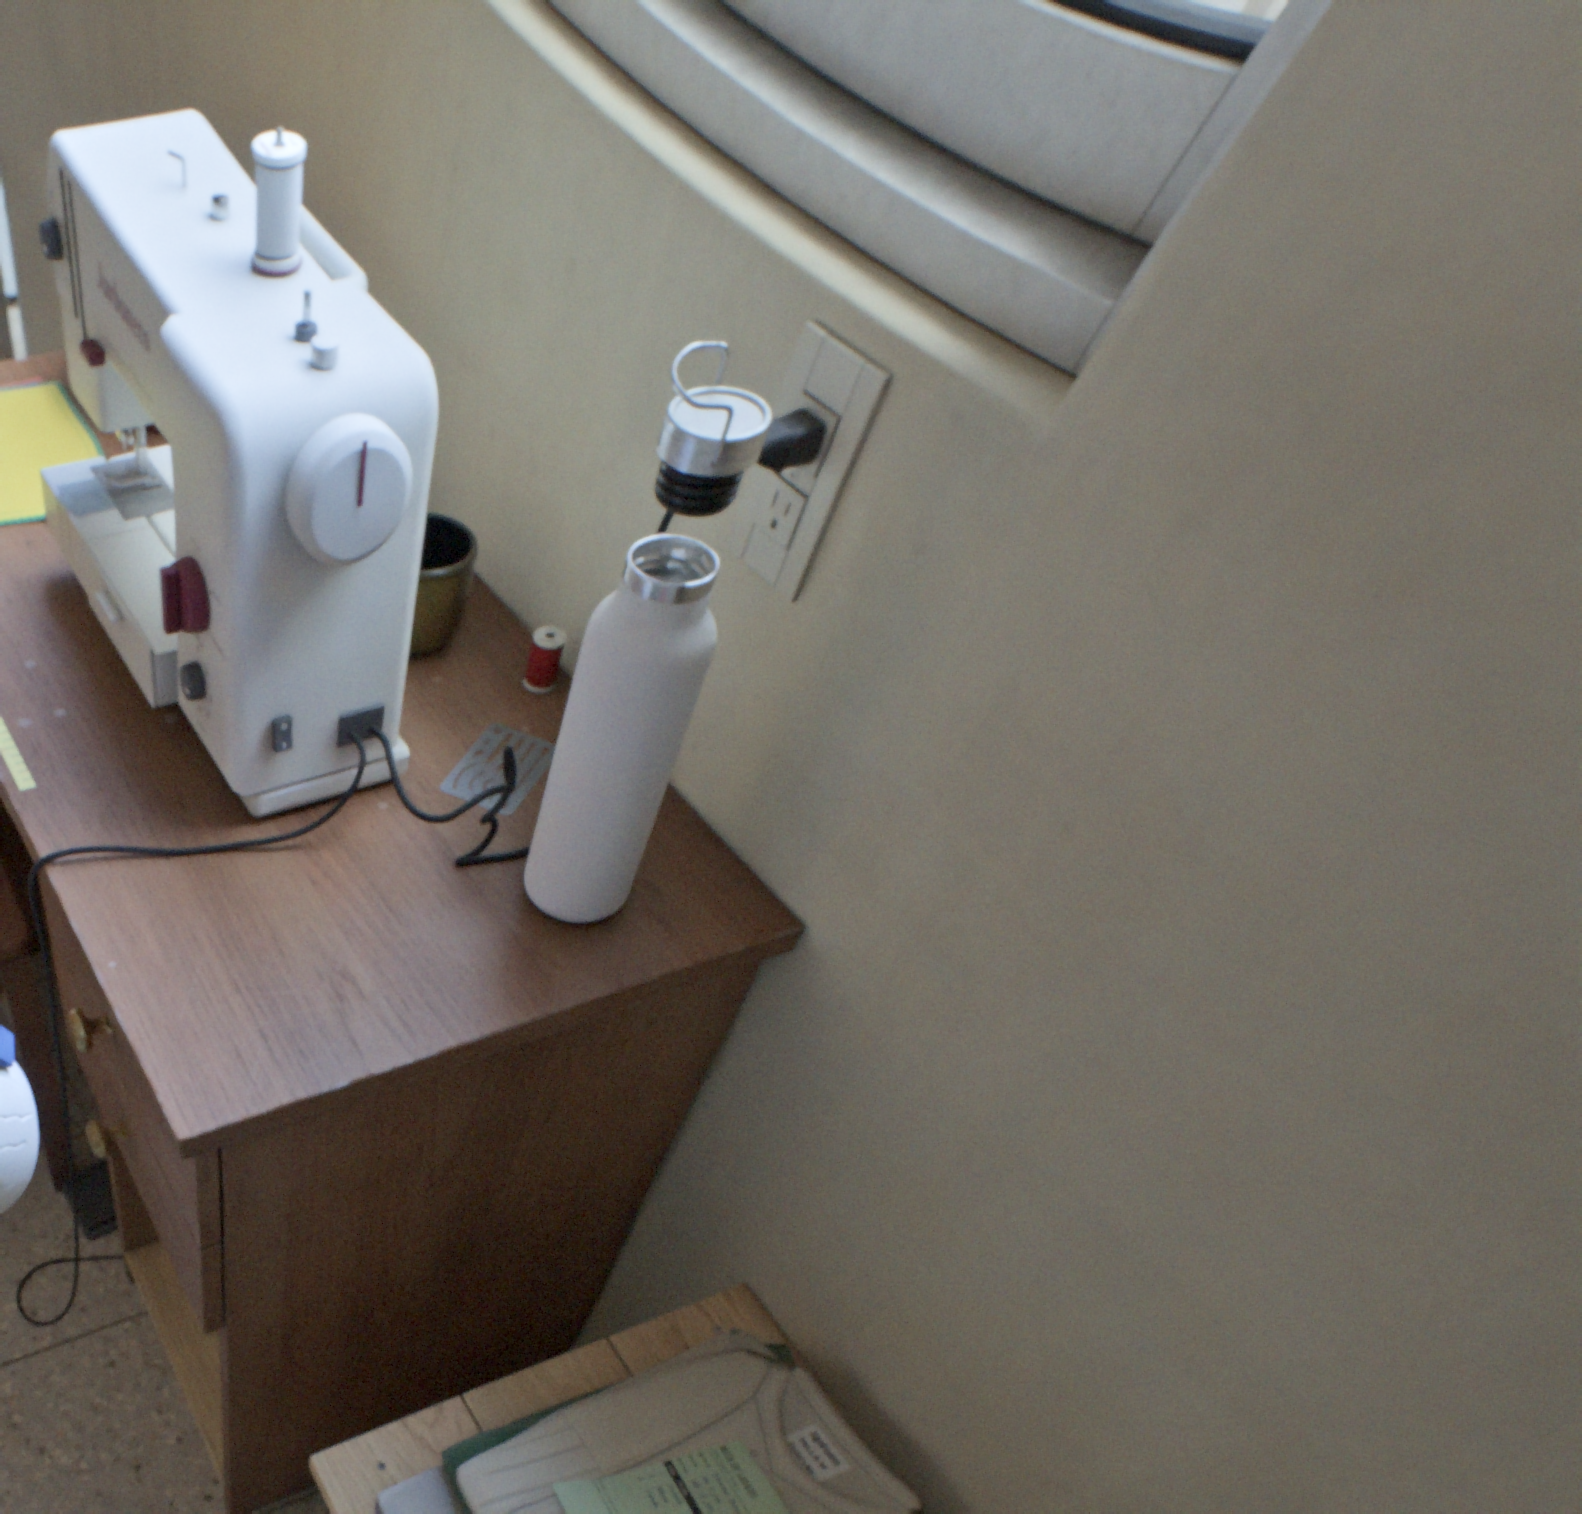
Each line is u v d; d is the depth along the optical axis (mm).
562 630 978
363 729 879
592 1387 1007
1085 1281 749
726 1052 989
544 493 979
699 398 633
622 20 847
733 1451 905
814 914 853
